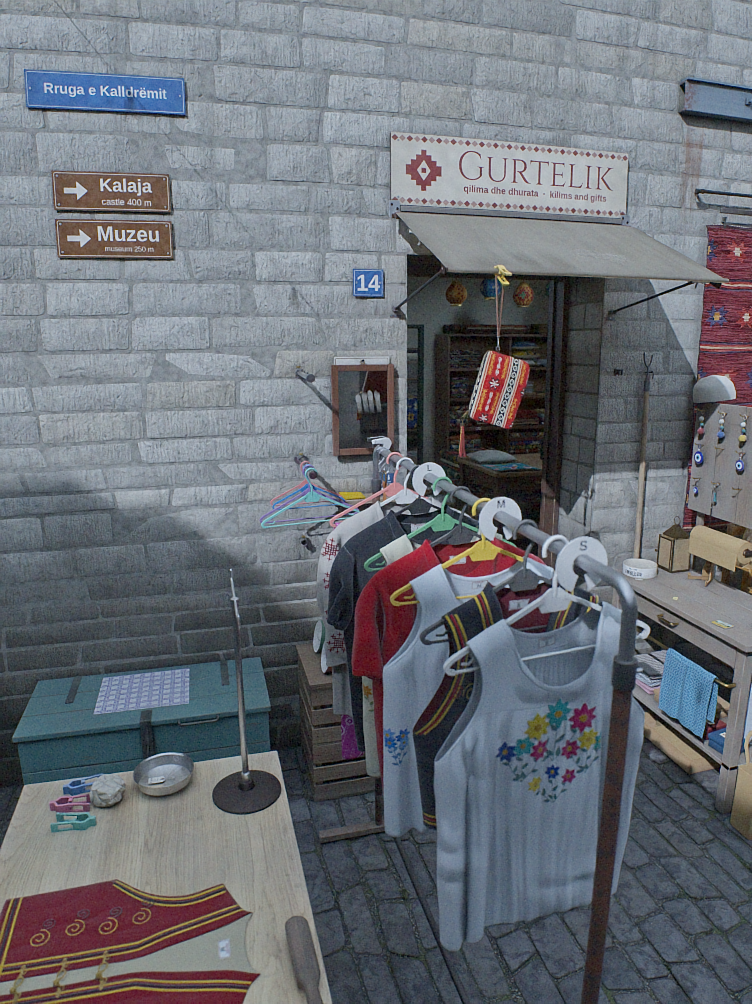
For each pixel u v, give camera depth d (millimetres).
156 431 2674
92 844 1464
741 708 2514
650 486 3342
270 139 2561
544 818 1207
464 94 2712
